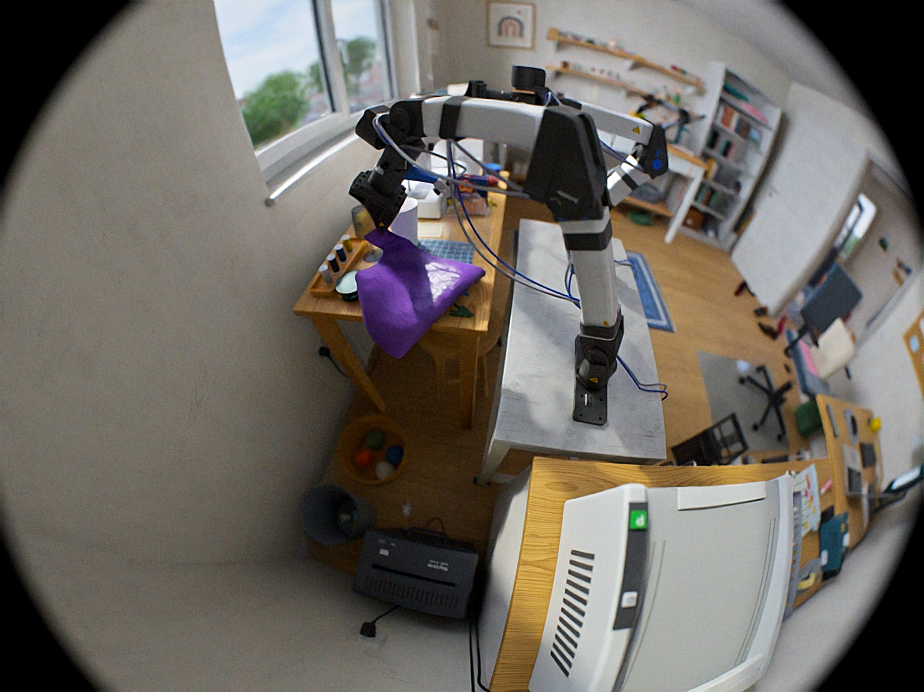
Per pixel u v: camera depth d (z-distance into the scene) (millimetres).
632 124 375
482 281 667
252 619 307
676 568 194
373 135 342
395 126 298
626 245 1972
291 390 850
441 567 619
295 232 725
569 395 517
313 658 272
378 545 650
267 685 146
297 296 811
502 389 529
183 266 379
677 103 1200
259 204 546
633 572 188
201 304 452
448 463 1156
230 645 191
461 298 638
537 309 631
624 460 476
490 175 1000
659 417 480
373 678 268
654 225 2213
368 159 1010
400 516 1039
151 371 337
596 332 399
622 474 437
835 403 409
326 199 827
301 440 927
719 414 1177
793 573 176
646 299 1633
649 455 442
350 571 905
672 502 233
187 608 208
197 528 424
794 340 771
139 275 276
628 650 156
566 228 305
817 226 734
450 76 1669
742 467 400
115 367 248
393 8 703
